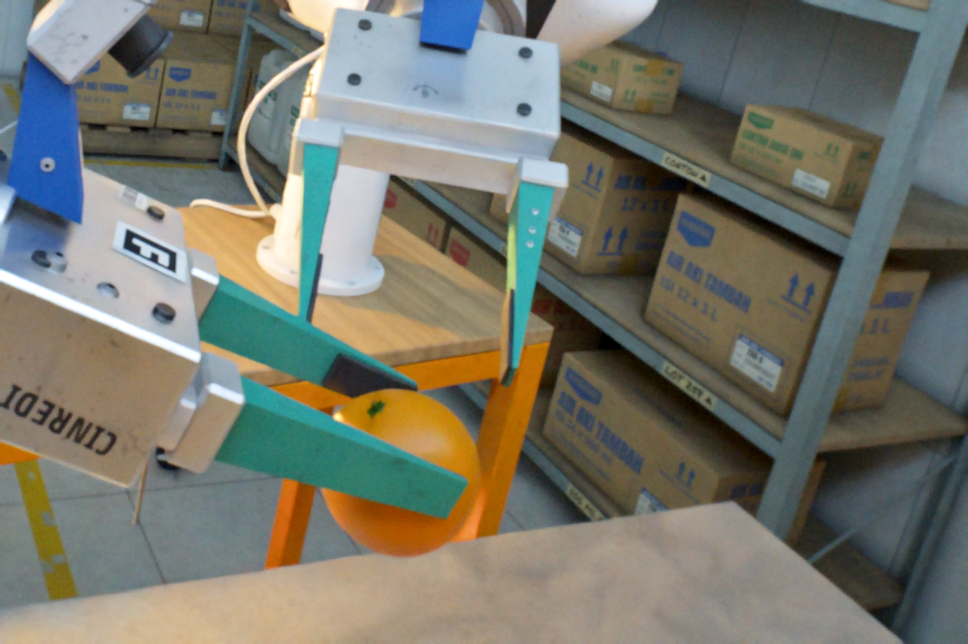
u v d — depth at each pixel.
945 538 1.983
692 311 1.979
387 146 0.416
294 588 0.622
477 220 2.549
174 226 0.329
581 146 2.292
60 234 0.276
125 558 1.855
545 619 0.640
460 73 0.424
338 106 0.412
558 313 2.477
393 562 0.663
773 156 1.840
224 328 0.335
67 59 0.259
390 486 0.293
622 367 2.249
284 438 0.276
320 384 0.347
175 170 3.959
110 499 2.004
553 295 2.453
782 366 1.793
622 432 2.097
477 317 0.965
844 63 2.245
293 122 3.656
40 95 0.265
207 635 0.572
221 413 0.262
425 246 1.120
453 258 2.702
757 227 1.902
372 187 0.948
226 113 4.126
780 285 1.808
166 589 0.600
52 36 0.257
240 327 0.336
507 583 0.666
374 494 0.293
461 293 1.014
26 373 0.245
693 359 1.952
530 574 0.679
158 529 1.948
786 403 1.782
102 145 3.921
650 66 2.211
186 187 3.800
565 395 2.251
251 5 3.921
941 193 2.036
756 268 1.855
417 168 0.430
